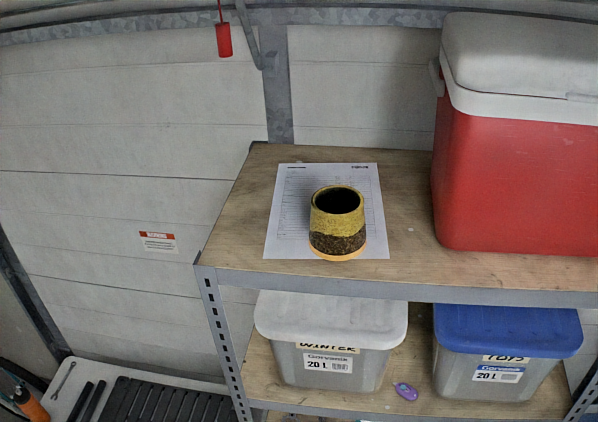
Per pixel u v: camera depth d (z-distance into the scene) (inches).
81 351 83.97
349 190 30.48
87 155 53.89
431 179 35.51
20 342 92.87
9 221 64.39
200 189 54.08
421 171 37.87
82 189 57.46
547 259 28.77
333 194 31.06
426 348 43.35
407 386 39.67
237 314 67.08
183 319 70.34
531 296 27.17
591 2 35.00
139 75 46.27
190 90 46.46
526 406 37.08
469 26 26.31
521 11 36.13
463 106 24.10
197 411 63.55
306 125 46.78
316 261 30.16
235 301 65.33
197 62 44.41
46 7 44.15
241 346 71.98
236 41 42.53
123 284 67.85
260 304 36.44
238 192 36.84
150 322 72.63
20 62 47.32
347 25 39.93
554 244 28.31
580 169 24.65
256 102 46.13
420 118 44.14
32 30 42.55
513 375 34.37
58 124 51.78
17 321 87.17
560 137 23.72
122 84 47.22
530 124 23.64
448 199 28.23
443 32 29.18
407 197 35.12
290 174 38.47
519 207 27.06
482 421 36.98
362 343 33.25
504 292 27.33
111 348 80.56
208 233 58.14
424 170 37.97
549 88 22.21
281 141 48.30
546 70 21.73
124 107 48.93
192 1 40.71
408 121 44.57
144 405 65.85
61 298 73.89
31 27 42.80
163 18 40.12
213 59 44.01
